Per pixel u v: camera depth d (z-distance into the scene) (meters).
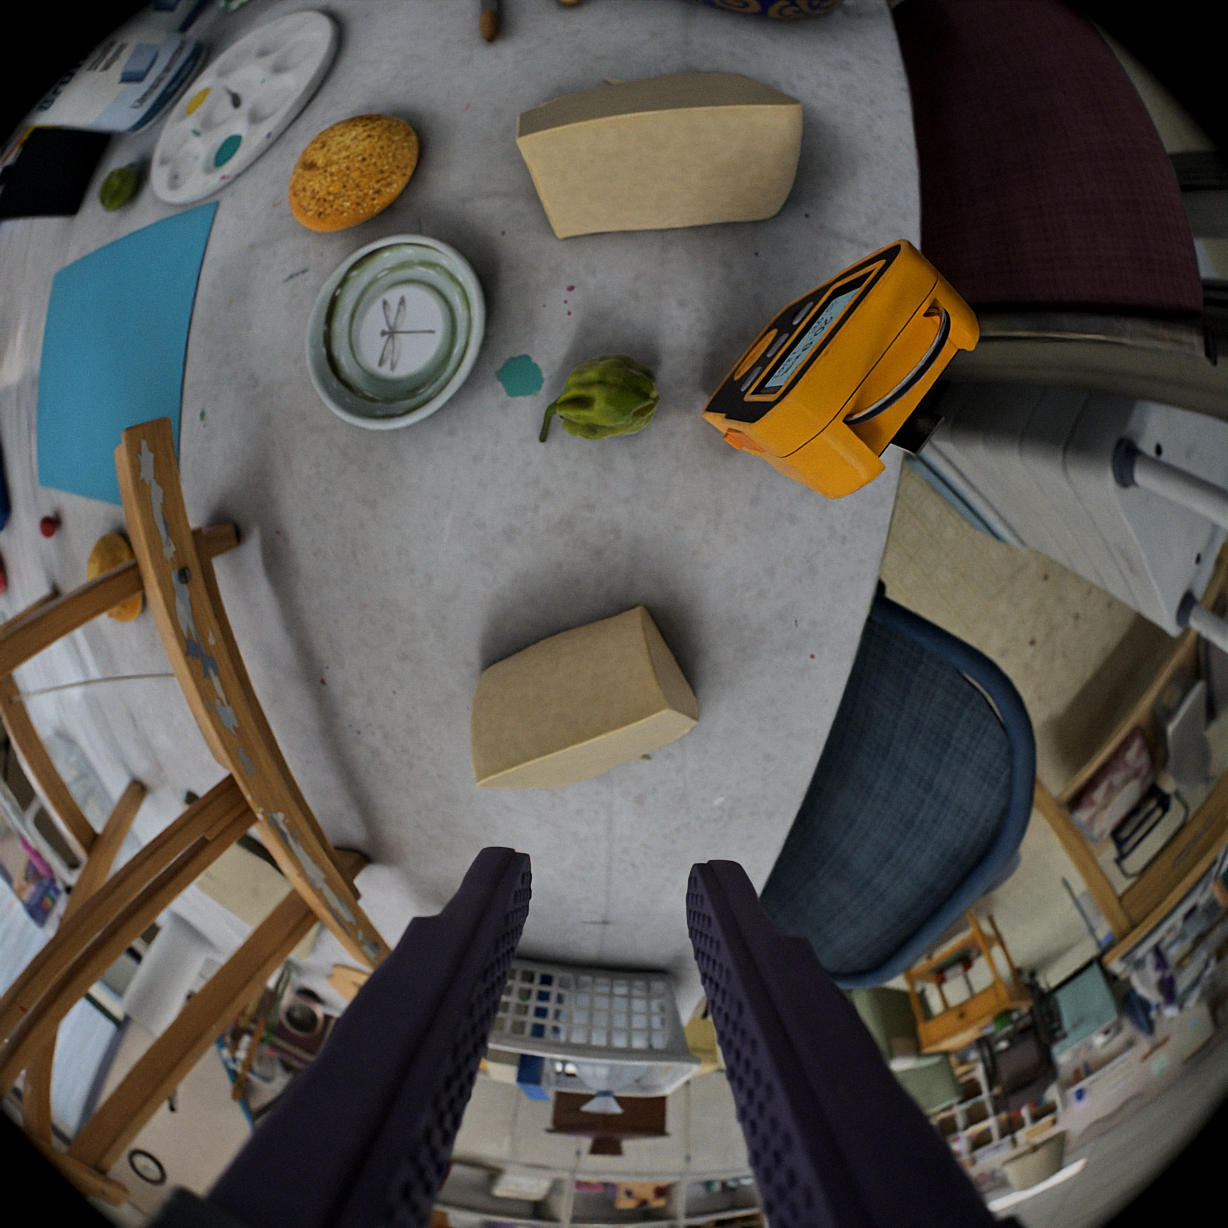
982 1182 1.409
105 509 0.243
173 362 0.197
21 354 0.162
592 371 0.178
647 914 0.383
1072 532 0.457
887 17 0.076
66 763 0.434
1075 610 0.964
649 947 0.412
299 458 0.230
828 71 0.116
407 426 0.222
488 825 0.341
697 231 0.174
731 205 0.150
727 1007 0.056
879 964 0.370
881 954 0.372
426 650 0.278
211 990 0.215
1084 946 2.183
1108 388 0.249
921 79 0.147
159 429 0.141
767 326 0.190
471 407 0.217
